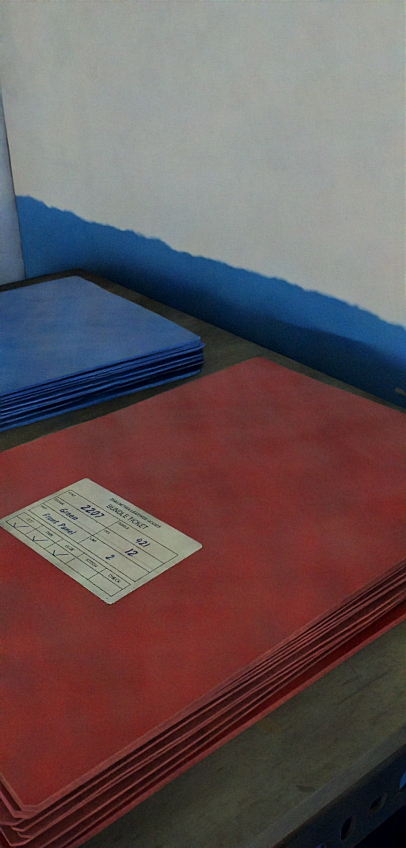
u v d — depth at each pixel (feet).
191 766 1.086
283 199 2.283
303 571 1.278
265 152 2.287
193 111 2.498
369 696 1.191
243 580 1.264
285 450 1.636
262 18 2.145
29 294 2.679
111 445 1.675
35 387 2.021
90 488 1.521
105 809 1.013
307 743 1.118
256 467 1.578
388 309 2.082
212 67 2.366
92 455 1.639
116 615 1.198
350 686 1.210
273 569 1.286
